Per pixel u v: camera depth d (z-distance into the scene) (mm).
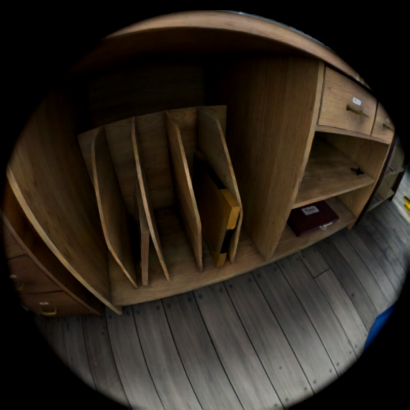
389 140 514
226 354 584
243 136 676
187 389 467
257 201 714
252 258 772
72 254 424
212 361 563
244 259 770
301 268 855
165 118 676
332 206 1013
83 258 494
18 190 212
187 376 514
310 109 335
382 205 1234
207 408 400
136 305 726
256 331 650
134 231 865
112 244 492
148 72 695
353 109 318
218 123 546
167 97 833
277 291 777
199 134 744
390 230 1003
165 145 761
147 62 645
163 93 809
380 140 495
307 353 541
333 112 337
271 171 575
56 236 355
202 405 411
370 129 420
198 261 693
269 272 851
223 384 485
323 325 623
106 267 695
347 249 917
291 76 336
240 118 652
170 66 708
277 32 157
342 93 299
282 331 641
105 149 603
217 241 704
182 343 618
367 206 923
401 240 913
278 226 613
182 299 761
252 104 547
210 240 779
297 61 289
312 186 639
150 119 657
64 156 452
